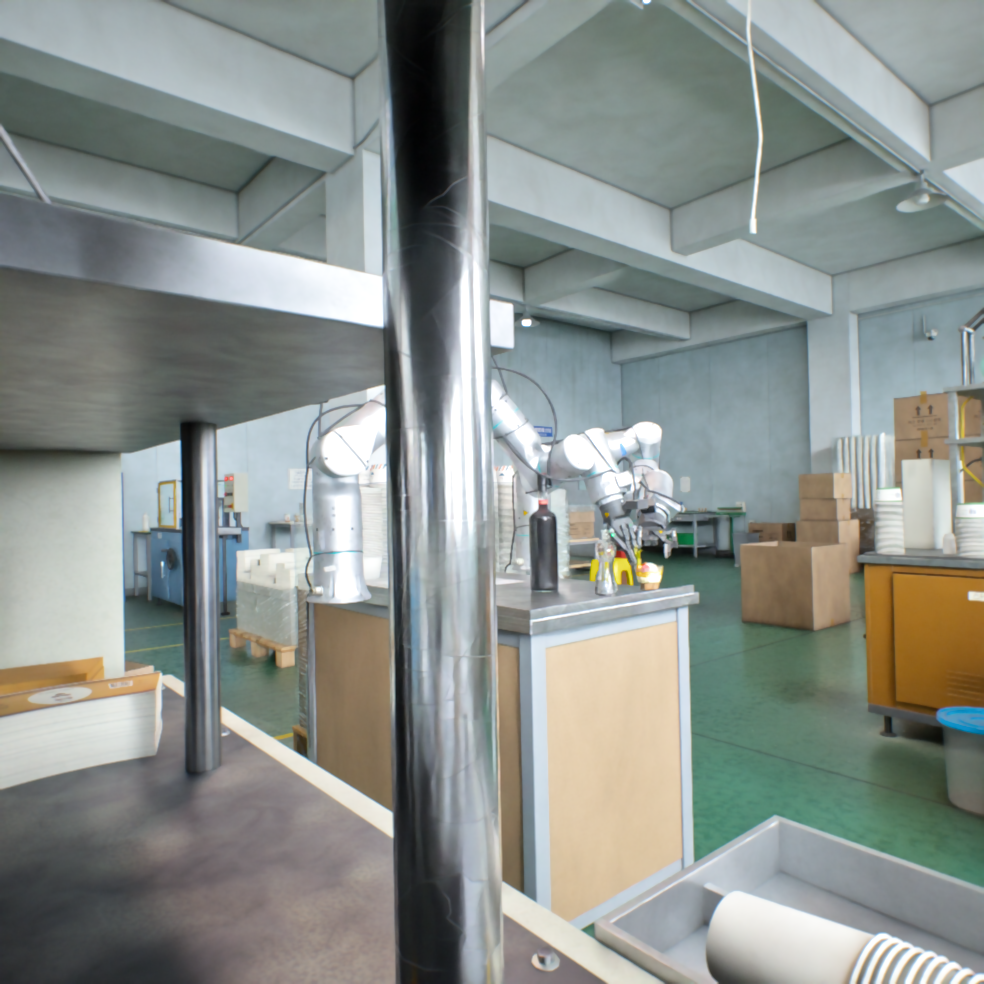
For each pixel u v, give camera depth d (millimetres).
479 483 223
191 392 576
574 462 1800
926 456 5596
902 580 3013
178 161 6938
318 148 5522
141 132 6388
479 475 223
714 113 6267
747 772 2739
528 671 1440
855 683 3990
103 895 533
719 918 449
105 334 378
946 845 2143
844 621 5846
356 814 664
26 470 1095
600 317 11396
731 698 3745
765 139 6743
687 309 12805
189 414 713
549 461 1847
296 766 794
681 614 1759
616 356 14335
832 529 9321
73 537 1134
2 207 272
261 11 4855
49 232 282
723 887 560
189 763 778
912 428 5672
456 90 220
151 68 4678
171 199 7211
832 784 2610
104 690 848
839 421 10903
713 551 12976
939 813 2357
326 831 630
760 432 12243
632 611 1607
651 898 502
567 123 6383
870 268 10537
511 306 440
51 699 812
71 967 450
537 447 1905
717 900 533
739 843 577
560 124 6398
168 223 7217
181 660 4949
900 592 3019
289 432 9962
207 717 780
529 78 5690
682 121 6389
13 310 330
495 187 6588
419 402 217
